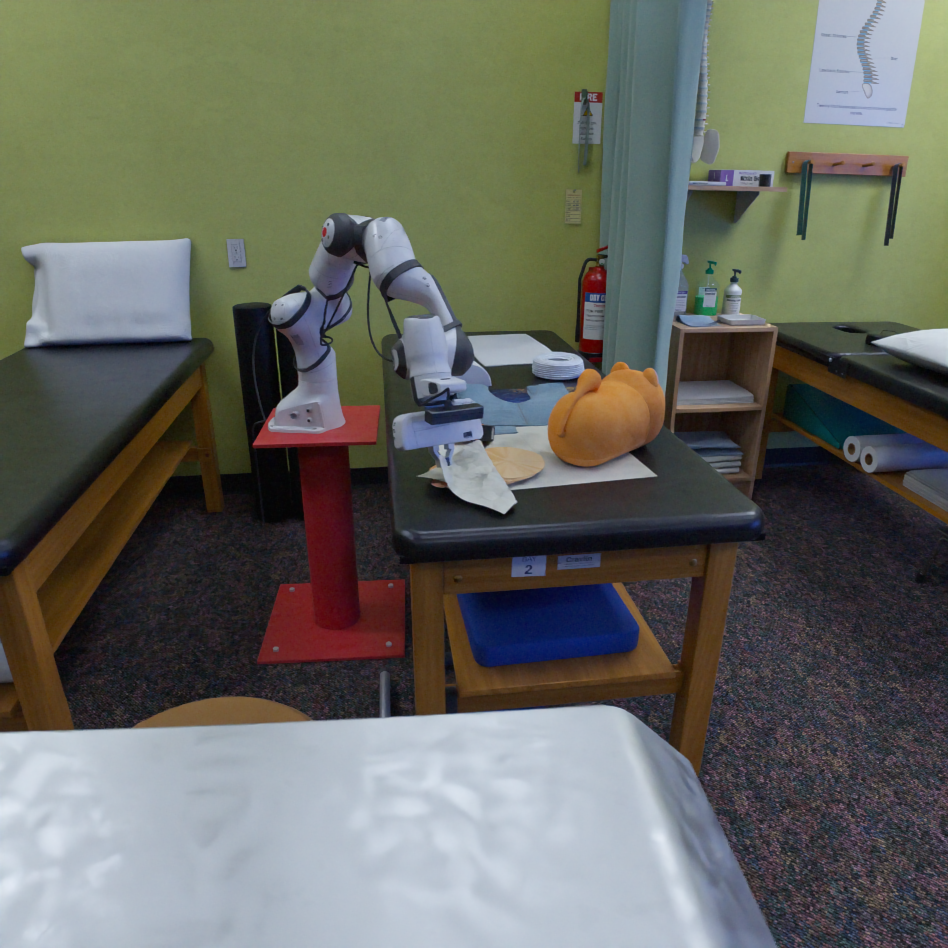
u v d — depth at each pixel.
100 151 2.739
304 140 2.826
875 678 2.092
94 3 2.551
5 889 0.417
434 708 1.552
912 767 1.763
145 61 2.646
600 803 0.486
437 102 2.838
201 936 0.394
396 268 1.599
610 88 2.857
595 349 3.138
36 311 2.840
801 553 2.810
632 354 2.857
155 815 0.473
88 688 2.042
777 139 3.064
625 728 0.559
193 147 2.780
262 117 2.774
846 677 2.099
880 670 2.127
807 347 2.899
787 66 2.955
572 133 2.949
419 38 2.743
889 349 2.547
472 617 1.717
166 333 2.821
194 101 2.720
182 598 2.497
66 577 1.988
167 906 0.411
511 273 3.132
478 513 1.402
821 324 3.284
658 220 2.664
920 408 2.339
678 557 1.499
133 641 2.258
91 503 1.759
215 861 0.441
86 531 2.252
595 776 0.509
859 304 3.402
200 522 3.054
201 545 2.862
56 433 1.836
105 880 0.426
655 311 2.784
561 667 1.635
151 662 2.160
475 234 3.050
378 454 3.363
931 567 2.701
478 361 2.562
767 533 2.971
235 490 3.330
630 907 0.414
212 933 0.396
